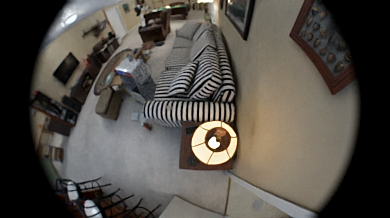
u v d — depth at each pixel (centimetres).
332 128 9.1
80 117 176.7
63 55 99.3
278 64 36.1
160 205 96.7
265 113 52.2
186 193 110.9
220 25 168.7
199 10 500.2
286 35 24.1
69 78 139.5
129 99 187.1
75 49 137.2
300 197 11.3
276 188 25.7
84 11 70.6
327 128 10.9
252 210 82.5
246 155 72.0
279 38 29.6
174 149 143.1
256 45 54.6
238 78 103.5
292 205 11.8
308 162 15.0
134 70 107.1
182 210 75.1
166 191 112.2
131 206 91.1
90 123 166.6
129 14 342.1
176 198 100.3
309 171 13.2
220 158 50.0
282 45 29.2
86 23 133.7
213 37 131.6
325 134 11.2
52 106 86.6
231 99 104.0
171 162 134.3
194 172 126.5
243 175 67.8
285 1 14.4
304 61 19.0
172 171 127.9
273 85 43.2
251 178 53.2
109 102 145.7
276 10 22.4
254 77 66.0
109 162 128.6
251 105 73.1
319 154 11.7
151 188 113.4
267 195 28.1
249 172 59.1
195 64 107.1
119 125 162.7
